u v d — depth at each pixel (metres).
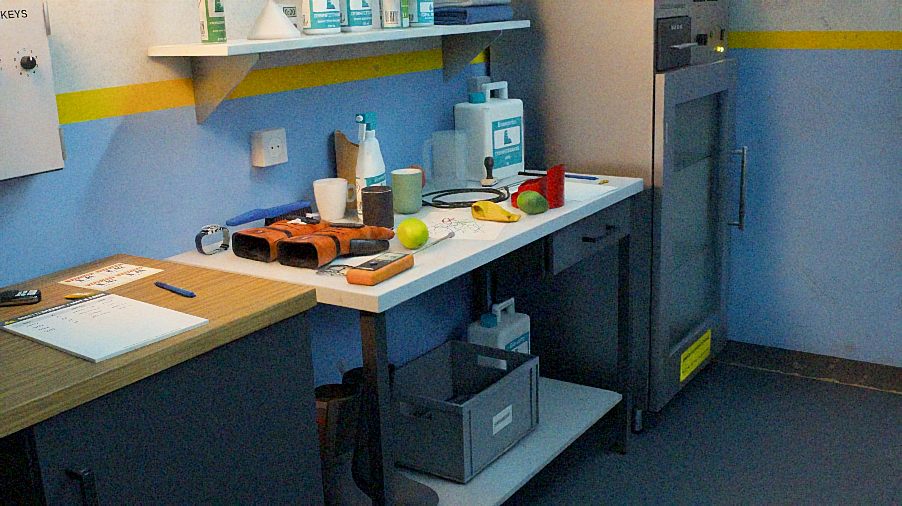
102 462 1.391
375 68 2.682
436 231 2.277
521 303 3.276
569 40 2.951
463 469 2.445
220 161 2.240
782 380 3.555
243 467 1.641
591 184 2.745
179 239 2.163
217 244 2.235
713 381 3.573
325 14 2.274
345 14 2.363
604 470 2.941
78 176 1.923
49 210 1.876
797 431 3.141
